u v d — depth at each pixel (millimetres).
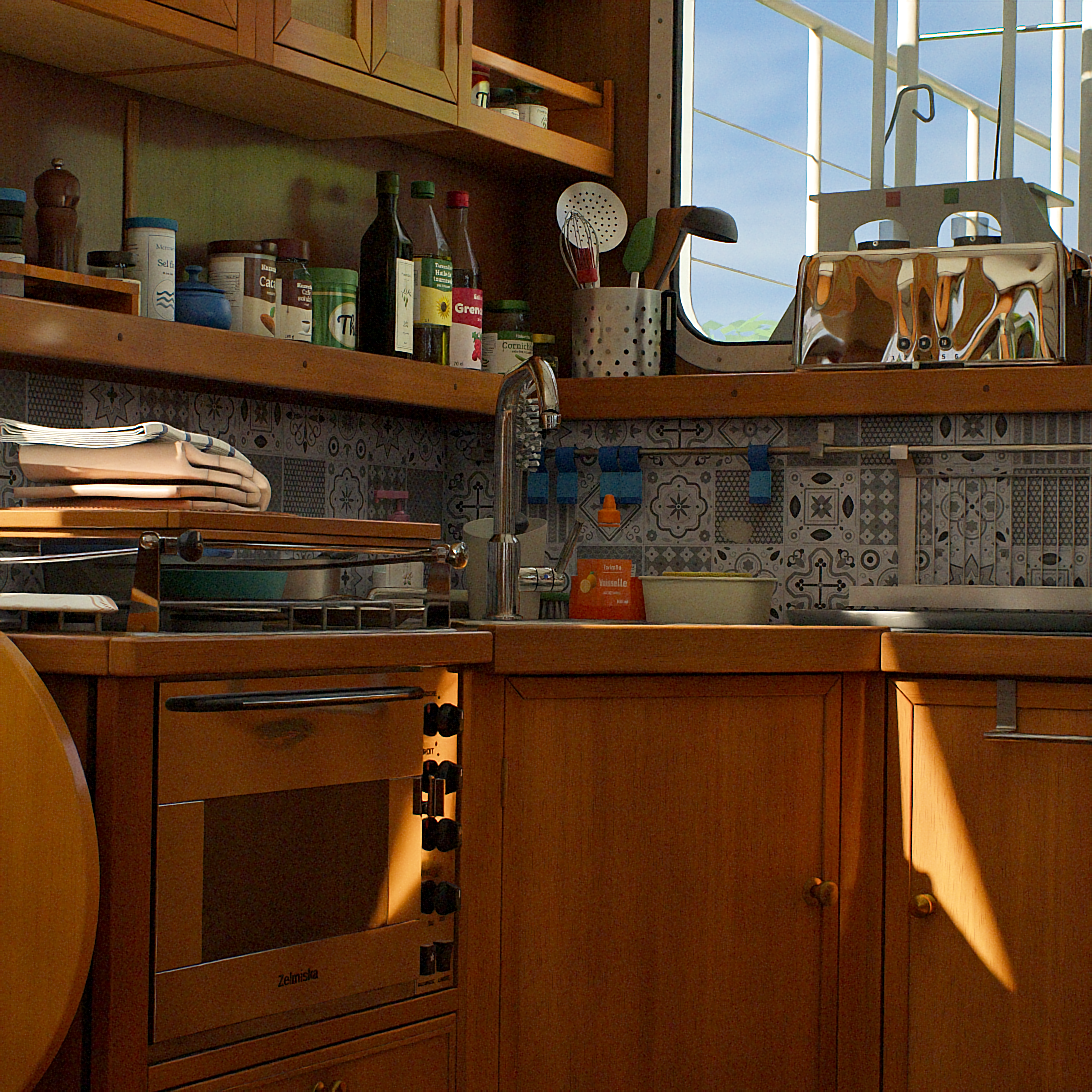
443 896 2701
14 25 2906
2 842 2188
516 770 2812
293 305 3413
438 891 2702
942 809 3063
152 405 3314
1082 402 3488
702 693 2956
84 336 2933
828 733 3062
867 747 3097
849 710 3081
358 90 3283
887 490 3650
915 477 3626
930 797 3069
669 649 2900
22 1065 2175
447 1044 2736
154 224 3161
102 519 2378
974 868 3044
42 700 2175
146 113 3299
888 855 3087
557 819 2847
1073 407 3493
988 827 3037
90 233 3201
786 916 3031
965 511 3599
